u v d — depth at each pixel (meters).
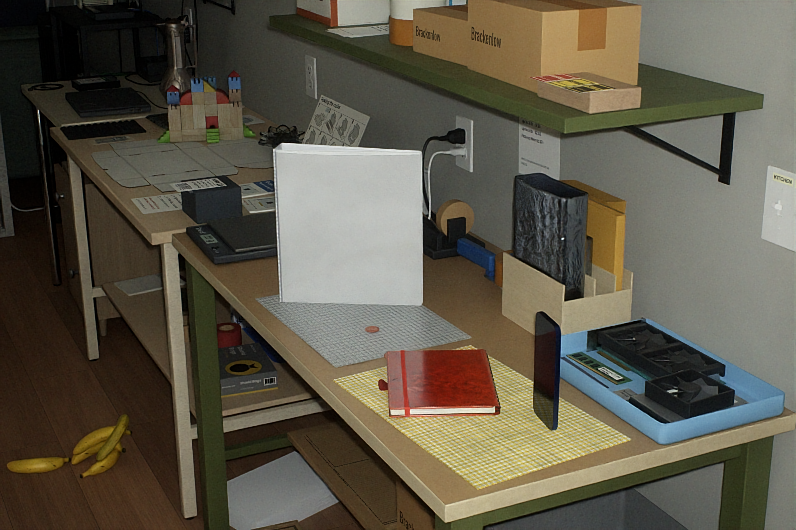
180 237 2.668
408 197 2.188
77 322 4.249
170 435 3.432
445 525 1.643
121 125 3.700
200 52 4.381
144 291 3.774
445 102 2.715
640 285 2.148
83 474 3.203
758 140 1.818
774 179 1.792
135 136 3.590
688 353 1.956
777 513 1.908
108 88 4.260
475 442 1.742
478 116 2.587
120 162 3.288
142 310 3.634
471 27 1.971
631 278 2.070
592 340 2.038
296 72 3.532
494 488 1.623
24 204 5.646
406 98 2.893
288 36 3.547
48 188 4.473
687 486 2.112
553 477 1.653
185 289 3.758
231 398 3.053
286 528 2.818
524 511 1.694
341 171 2.184
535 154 2.400
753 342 1.898
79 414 3.564
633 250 2.151
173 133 3.491
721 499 2.031
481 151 2.599
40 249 5.017
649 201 2.086
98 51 5.954
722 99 1.754
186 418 2.913
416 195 2.186
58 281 4.592
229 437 3.417
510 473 1.656
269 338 2.160
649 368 1.917
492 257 2.387
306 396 3.079
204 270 2.489
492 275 2.398
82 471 3.240
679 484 2.132
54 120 3.851
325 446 2.782
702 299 1.996
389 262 2.233
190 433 2.930
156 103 4.041
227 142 3.494
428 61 2.077
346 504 2.598
